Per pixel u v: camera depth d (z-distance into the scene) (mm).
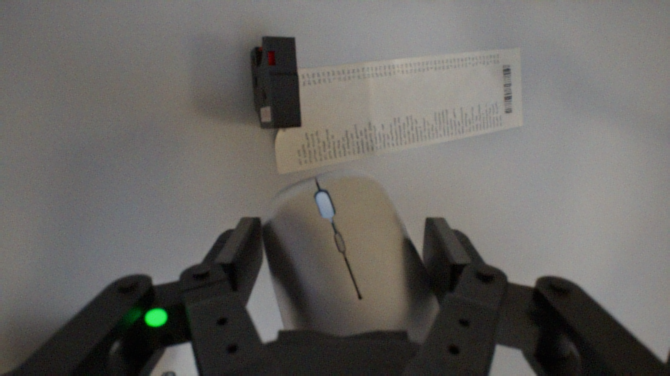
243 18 240
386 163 296
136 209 231
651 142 427
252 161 255
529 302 102
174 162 236
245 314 83
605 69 380
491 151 336
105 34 213
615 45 380
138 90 223
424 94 300
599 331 84
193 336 83
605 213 412
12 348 216
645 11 391
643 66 402
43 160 210
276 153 259
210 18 233
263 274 269
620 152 407
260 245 150
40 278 217
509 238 360
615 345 80
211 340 75
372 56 278
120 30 215
